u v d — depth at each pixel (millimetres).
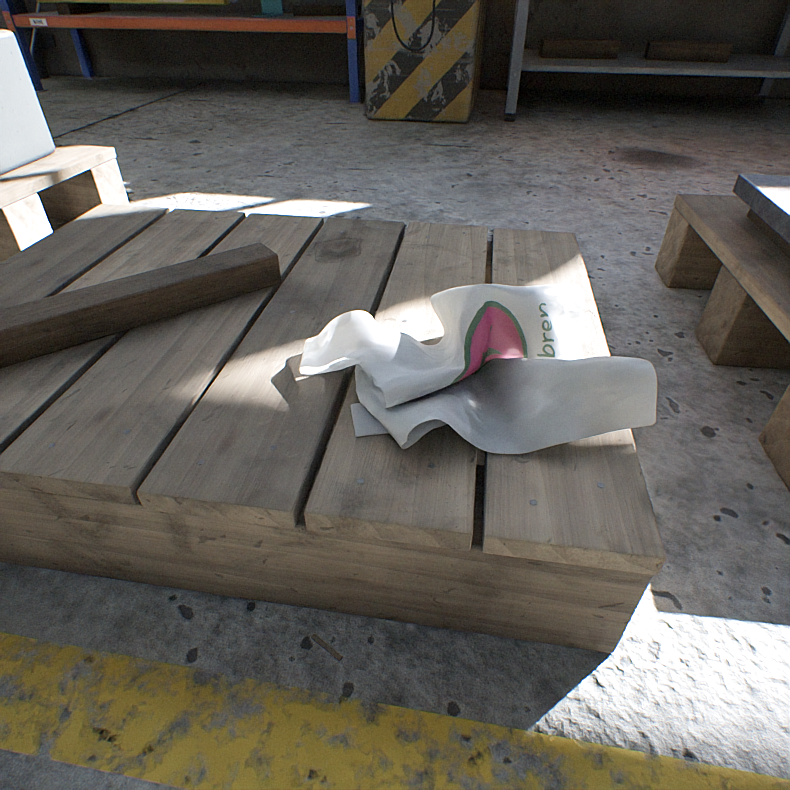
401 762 398
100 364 551
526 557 392
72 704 428
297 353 566
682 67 2002
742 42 2368
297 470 434
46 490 439
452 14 1846
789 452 609
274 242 798
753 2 2282
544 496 414
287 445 457
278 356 562
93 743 407
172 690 437
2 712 424
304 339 588
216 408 495
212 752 402
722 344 778
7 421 480
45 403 504
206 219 870
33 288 679
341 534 416
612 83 2542
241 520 417
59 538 484
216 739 409
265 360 556
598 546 378
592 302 656
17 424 477
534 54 2301
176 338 590
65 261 742
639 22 2387
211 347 576
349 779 389
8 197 979
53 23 2378
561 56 2193
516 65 1972
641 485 423
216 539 446
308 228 842
